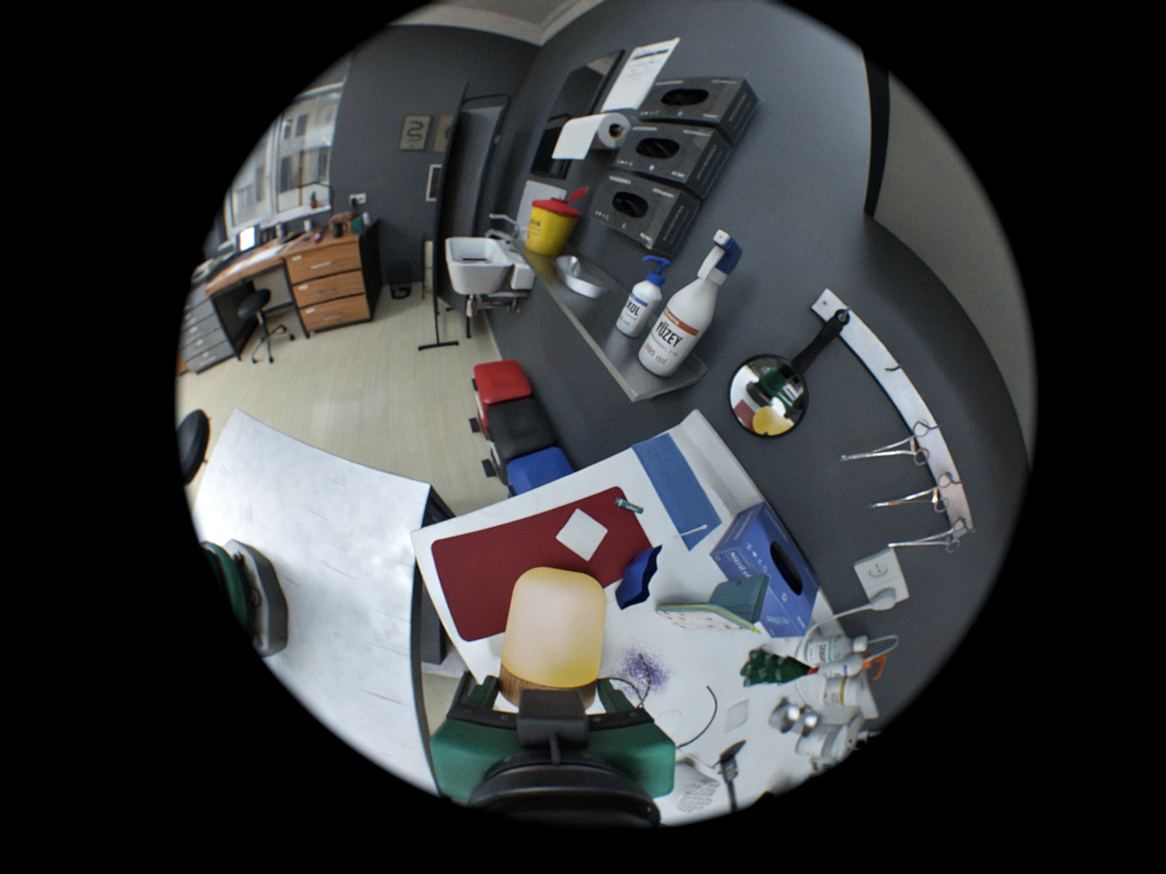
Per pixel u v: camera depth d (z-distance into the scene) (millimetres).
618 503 303
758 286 311
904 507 150
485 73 526
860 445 221
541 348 998
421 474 905
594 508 295
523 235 956
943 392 102
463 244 908
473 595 169
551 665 101
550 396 1015
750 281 320
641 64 234
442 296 1466
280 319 738
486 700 58
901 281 130
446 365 1377
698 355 435
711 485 403
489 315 1740
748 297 331
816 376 270
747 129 201
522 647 111
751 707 113
